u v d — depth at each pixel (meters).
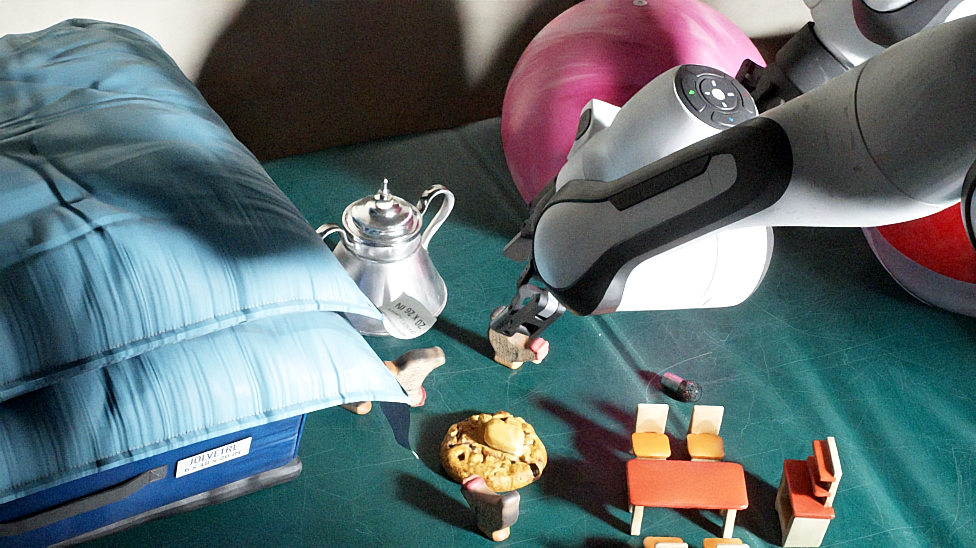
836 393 1.864
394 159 2.135
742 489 1.661
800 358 1.901
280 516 1.666
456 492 1.708
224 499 1.667
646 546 1.620
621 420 1.804
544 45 1.891
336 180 2.092
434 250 1.999
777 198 1.168
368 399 1.555
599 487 1.727
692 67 1.356
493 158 2.149
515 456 1.726
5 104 1.538
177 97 1.587
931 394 1.868
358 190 2.080
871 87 1.122
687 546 1.584
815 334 1.936
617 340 1.903
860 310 1.974
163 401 1.465
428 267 1.858
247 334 1.507
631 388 1.843
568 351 1.881
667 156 1.234
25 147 1.483
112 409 1.449
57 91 1.554
